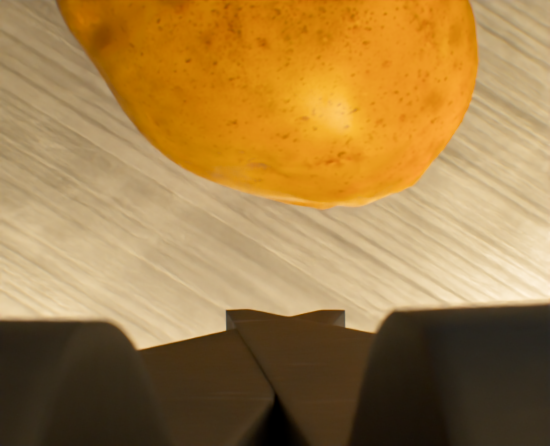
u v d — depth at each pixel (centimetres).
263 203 34.2
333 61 27.6
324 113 28.0
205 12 27.4
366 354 7.5
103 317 33.7
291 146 28.4
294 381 6.7
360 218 34.4
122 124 33.9
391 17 27.9
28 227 33.6
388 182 29.8
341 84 27.8
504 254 34.8
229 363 7.4
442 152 34.7
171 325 33.9
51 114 33.7
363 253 34.4
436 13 28.6
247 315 9.6
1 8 33.6
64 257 33.6
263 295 34.1
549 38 35.1
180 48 27.7
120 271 33.8
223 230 34.1
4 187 33.5
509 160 34.9
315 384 6.5
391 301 34.5
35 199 33.6
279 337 8.3
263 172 29.5
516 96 34.9
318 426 5.5
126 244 33.8
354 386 6.4
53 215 33.6
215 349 7.9
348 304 34.3
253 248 34.1
